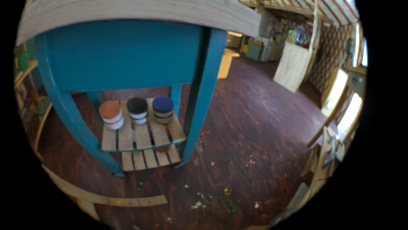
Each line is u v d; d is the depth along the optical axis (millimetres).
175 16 100
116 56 146
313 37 1051
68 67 106
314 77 2173
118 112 272
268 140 661
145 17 89
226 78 1738
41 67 58
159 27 158
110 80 154
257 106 1118
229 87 1475
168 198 277
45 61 64
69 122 119
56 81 93
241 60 3051
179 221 136
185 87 1330
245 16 137
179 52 191
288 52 1620
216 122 870
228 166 494
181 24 171
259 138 696
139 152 388
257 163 481
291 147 523
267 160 484
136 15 84
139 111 293
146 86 190
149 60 173
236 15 130
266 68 2764
